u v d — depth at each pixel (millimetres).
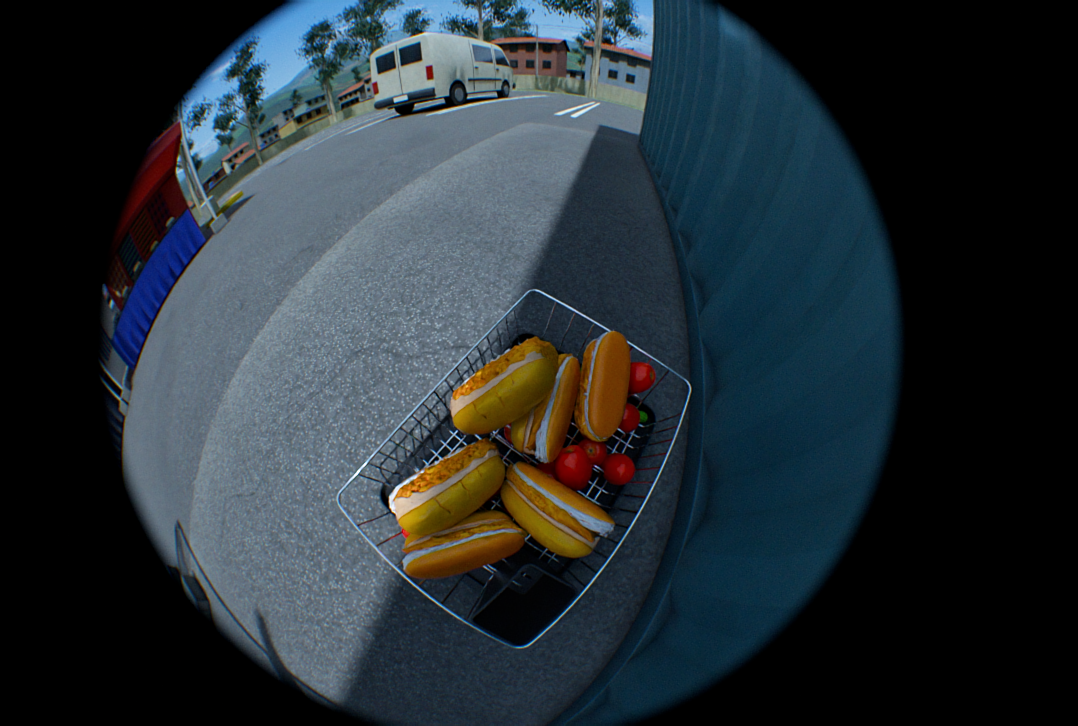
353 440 454
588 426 342
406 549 242
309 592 238
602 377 350
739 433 274
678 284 684
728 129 334
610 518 227
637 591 270
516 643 159
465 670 176
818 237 130
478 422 303
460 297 655
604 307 629
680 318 609
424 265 732
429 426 476
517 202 939
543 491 271
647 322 602
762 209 285
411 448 451
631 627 215
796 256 193
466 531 256
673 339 572
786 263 221
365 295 676
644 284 678
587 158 1355
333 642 160
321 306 664
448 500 248
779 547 82
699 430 398
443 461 292
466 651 212
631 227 853
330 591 256
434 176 1162
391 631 225
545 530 235
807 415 139
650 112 1270
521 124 2107
